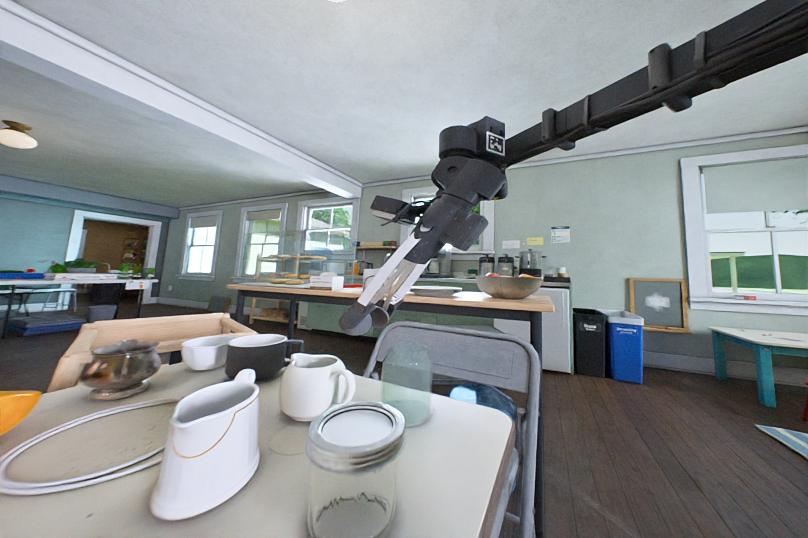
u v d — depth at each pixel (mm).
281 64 1609
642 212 2470
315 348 2601
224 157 2984
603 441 1241
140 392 400
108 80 1559
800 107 1881
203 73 1700
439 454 280
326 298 1194
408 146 2612
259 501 218
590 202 2645
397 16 1289
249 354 438
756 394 1801
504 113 2040
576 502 901
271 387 429
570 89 1760
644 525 824
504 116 2078
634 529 810
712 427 1383
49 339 2675
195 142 2643
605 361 2212
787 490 977
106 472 242
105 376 368
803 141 2112
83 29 1404
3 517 199
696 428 1370
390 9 1255
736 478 1030
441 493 230
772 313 2057
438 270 2758
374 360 819
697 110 1944
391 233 3506
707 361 2169
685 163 2371
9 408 268
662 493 948
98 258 7261
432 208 304
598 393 1754
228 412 222
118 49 1528
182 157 3014
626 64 1542
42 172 3630
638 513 865
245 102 1986
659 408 1571
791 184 2108
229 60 1588
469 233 290
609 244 2542
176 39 1451
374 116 2123
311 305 3152
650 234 2427
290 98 1926
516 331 2199
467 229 291
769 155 2165
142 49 1524
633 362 1959
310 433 197
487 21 1302
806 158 2092
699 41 195
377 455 182
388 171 3274
